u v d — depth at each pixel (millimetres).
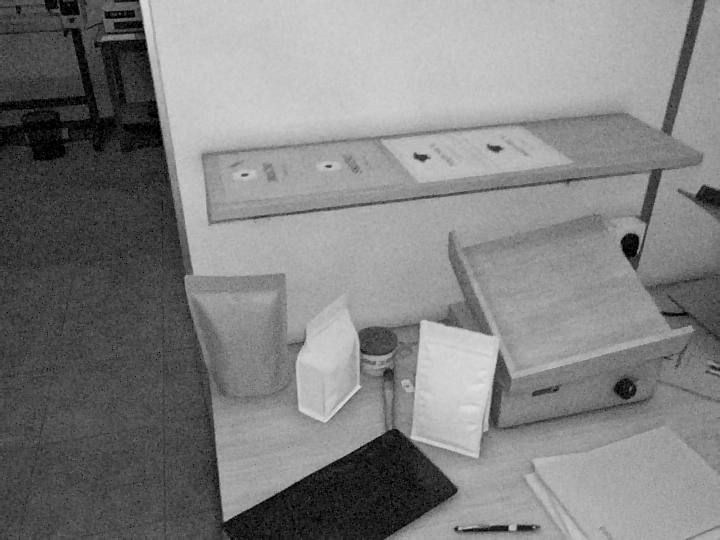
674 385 1394
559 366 1162
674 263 1705
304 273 1441
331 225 1397
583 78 1367
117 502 2224
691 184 1584
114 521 2160
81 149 4955
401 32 1225
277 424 1309
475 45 1273
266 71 1200
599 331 1268
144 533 2121
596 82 1380
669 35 1366
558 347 1256
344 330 1306
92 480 2303
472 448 1224
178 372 2787
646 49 1369
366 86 1261
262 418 1323
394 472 1184
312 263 1433
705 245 1700
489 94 1333
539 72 1336
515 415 1270
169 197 4239
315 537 1076
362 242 1438
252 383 1364
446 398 1188
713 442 1262
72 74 5123
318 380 1270
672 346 1211
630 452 1222
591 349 1247
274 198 1076
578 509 1115
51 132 5035
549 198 1502
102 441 2458
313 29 1183
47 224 3933
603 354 1168
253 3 1136
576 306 1306
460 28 1249
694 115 1484
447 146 1264
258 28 1159
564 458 1217
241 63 1182
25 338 2993
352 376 1352
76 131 5287
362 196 1093
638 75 1396
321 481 1167
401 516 1109
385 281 1506
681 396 1370
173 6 1108
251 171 1168
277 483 1185
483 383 1166
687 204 1613
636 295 1308
